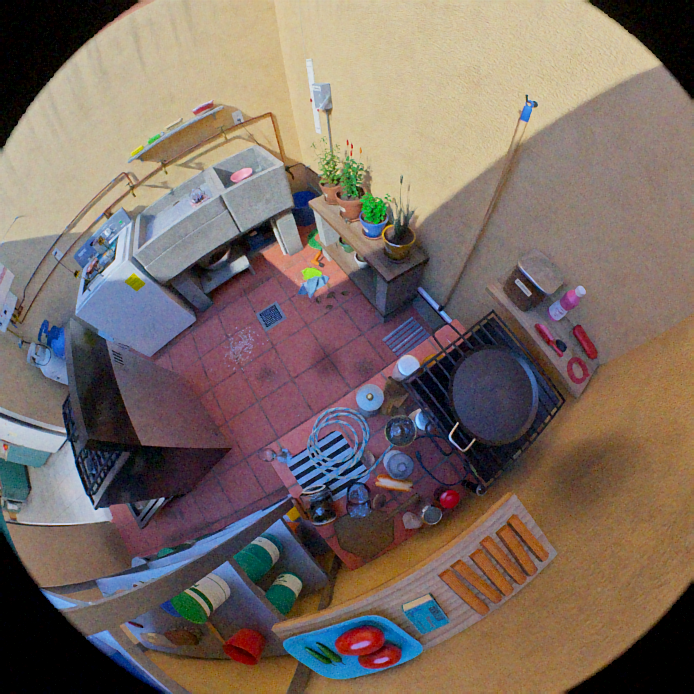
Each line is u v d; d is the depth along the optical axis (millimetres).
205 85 810
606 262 489
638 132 159
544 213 602
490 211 759
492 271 984
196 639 161
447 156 778
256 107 1204
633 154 218
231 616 244
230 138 1314
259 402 1617
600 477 289
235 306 1920
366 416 788
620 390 442
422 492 707
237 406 1604
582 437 459
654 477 157
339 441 777
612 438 343
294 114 1413
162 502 1126
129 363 1016
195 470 1222
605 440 362
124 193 1034
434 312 1652
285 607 371
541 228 648
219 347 1781
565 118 319
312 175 1930
